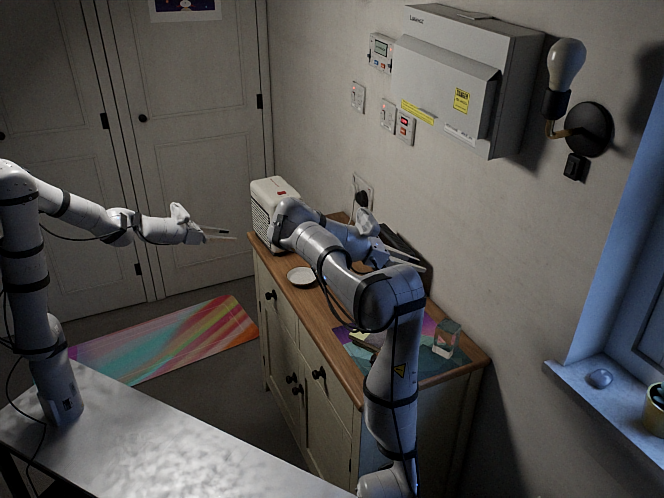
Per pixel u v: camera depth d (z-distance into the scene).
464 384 1.516
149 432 1.494
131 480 1.373
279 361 2.082
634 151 0.952
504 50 1.055
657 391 1.092
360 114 1.838
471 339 1.536
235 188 2.801
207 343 2.653
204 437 1.481
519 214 1.246
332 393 1.547
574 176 1.060
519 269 1.288
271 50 2.484
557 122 1.089
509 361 1.402
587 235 1.084
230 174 2.750
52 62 2.181
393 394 0.894
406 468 0.882
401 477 1.007
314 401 1.764
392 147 1.695
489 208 1.337
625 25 0.917
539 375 1.309
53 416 1.489
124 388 1.624
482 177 1.335
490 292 1.408
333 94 1.995
